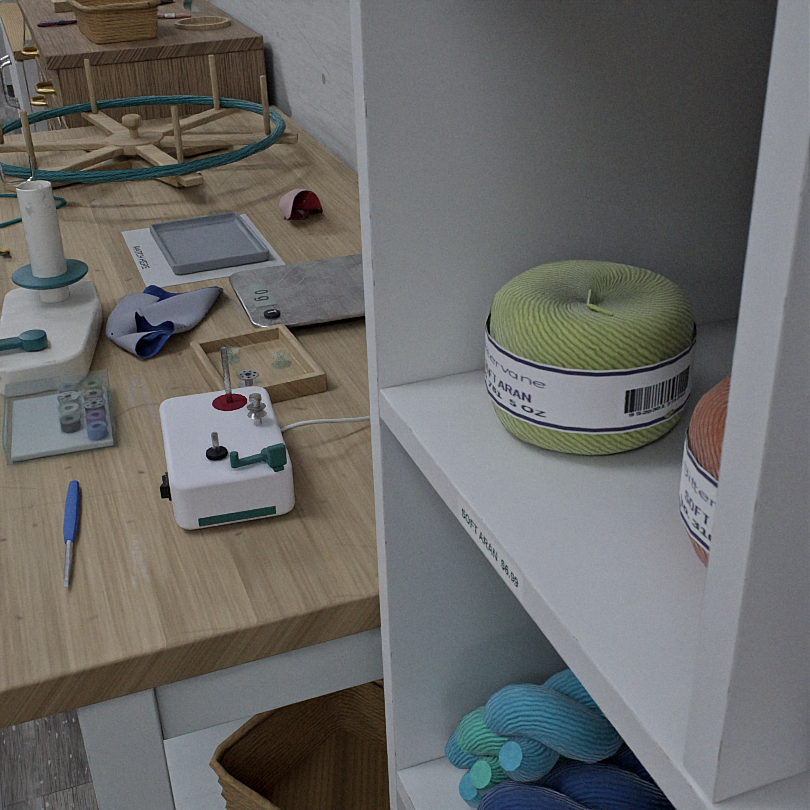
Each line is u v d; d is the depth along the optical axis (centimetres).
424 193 57.9
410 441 58.3
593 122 59.7
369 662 87.8
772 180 26.9
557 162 60.0
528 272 57.4
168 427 89.9
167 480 85.1
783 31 25.5
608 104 59.5
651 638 42.9
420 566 69.1
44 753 172.5
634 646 42.5
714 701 34.3
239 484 83.3
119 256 139.1
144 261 136.8
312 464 93.2
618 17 57.5
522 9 55.4
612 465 54.2
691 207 64.4
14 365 104.5
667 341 52.1
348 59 168.4
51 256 115.4
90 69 185.2
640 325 51.7
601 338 51.2
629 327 51.5
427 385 62.4
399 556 68.1
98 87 201.7
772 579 31.8
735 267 67.6
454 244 59.9
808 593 32.7
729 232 66.3
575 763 64.6
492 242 60.7
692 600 44.9
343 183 163.7
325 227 146.5
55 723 178.2
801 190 26.0
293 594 77.7
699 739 35.7
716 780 35.2
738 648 32.6
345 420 96.8
